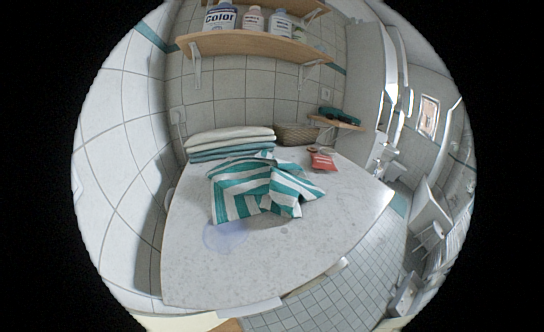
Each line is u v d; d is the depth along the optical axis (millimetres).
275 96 508
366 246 763
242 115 503
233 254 125
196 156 311
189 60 243
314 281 203
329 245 139
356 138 673
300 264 118
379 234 837
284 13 153
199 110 402
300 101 573
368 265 588
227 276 97
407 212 982
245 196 215
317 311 355
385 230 856
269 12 180
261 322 300
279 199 185
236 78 390
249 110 502
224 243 137
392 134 1085
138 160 172
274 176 215
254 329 239
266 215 188
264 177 233
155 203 231
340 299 400
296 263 119
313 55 299
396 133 1044
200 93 362
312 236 155
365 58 338
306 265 116
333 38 343
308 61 373
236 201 203
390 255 573
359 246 783
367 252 704
